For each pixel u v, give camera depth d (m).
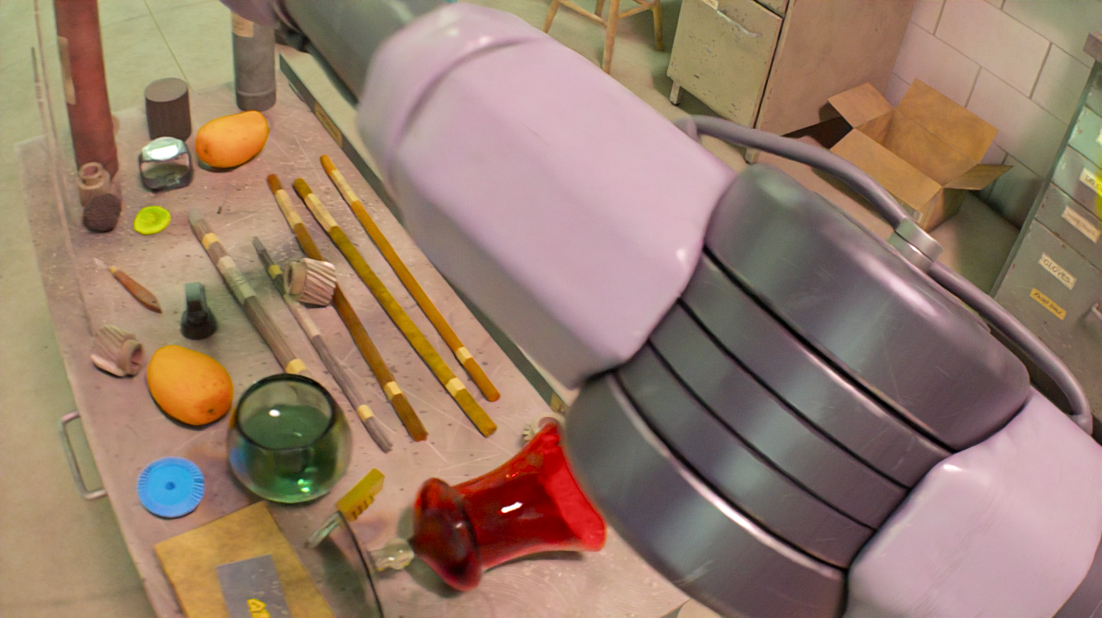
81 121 1.032
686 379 0.233
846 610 0.239
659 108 3.031
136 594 1.449
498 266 0.271
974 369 0.213
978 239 2.735
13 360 1.793
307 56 2.979
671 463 0.229
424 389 0.934
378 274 1.055
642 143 0.271
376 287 1.017
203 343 0.928
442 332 0.988
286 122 1.263
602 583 0.789
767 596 0.225
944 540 0.219
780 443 0.219
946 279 0.259
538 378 0.942
